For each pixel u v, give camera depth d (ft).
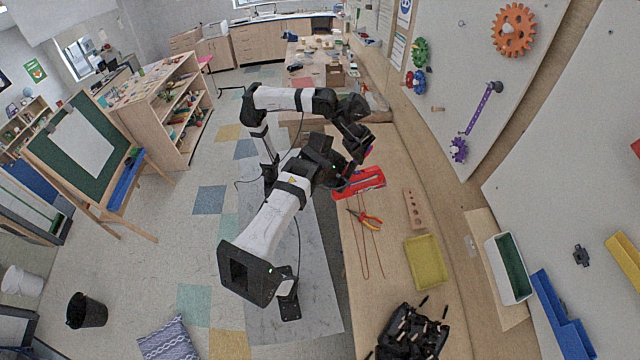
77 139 2.717
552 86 0.791
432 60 2.102
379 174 2.508
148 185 5.991
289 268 2.288
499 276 1.076
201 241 4.821
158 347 2.690
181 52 10.068
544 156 0.899
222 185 5.945
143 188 5.910
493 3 0.981
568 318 0.561
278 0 10.048
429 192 2.767
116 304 3.431
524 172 1.090
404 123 3.400
